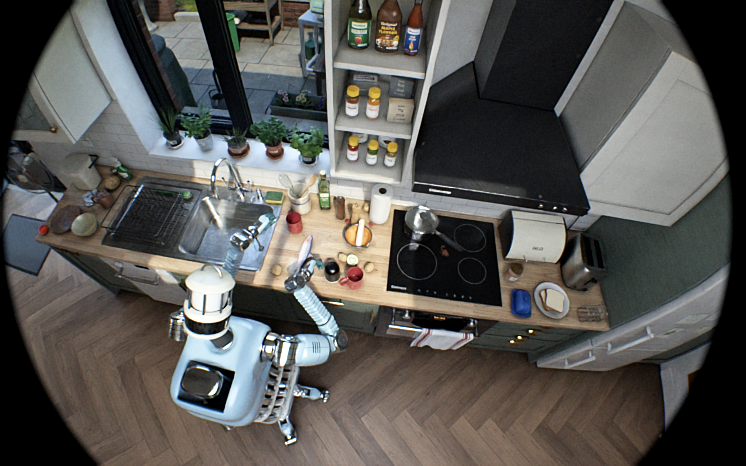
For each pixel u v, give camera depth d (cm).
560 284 165.1
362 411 204.1
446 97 112.0
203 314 88.6
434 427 200.7
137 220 170.8
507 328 179.4
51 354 201.1
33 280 231.5
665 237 125.6
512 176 99.5
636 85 82.1
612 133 92.4
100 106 139.6
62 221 165.2
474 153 99.5
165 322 226.4
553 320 153.5
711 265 98.5
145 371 205.6
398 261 166.4
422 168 100.9
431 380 217.7
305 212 178.8
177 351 215.7
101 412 185.9
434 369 222.0
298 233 172.7
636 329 140.6
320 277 159.2
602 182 110.4
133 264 166.5
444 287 159.8
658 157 96.6
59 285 232.7
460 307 155.0
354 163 128.2
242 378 103.3
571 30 77.6
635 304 137.7
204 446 184.1
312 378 213.7
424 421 202.5
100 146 177.2
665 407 205.1
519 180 99.4
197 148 180.8
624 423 202.0
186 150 179.4
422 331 165.2
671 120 84.3
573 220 179.9
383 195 162.0
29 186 173.0
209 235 187.5
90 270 197.9
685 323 130.6
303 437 192.8
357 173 125.3
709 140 85.7
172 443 182.6
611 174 106.6
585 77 108.8
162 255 159.3
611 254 160.3
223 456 182.1
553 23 77.1
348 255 167.1
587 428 201.2
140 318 226.0
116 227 164.5
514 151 99.2
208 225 190.5
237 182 174.4
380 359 223.8
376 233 175.9
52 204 276.4
